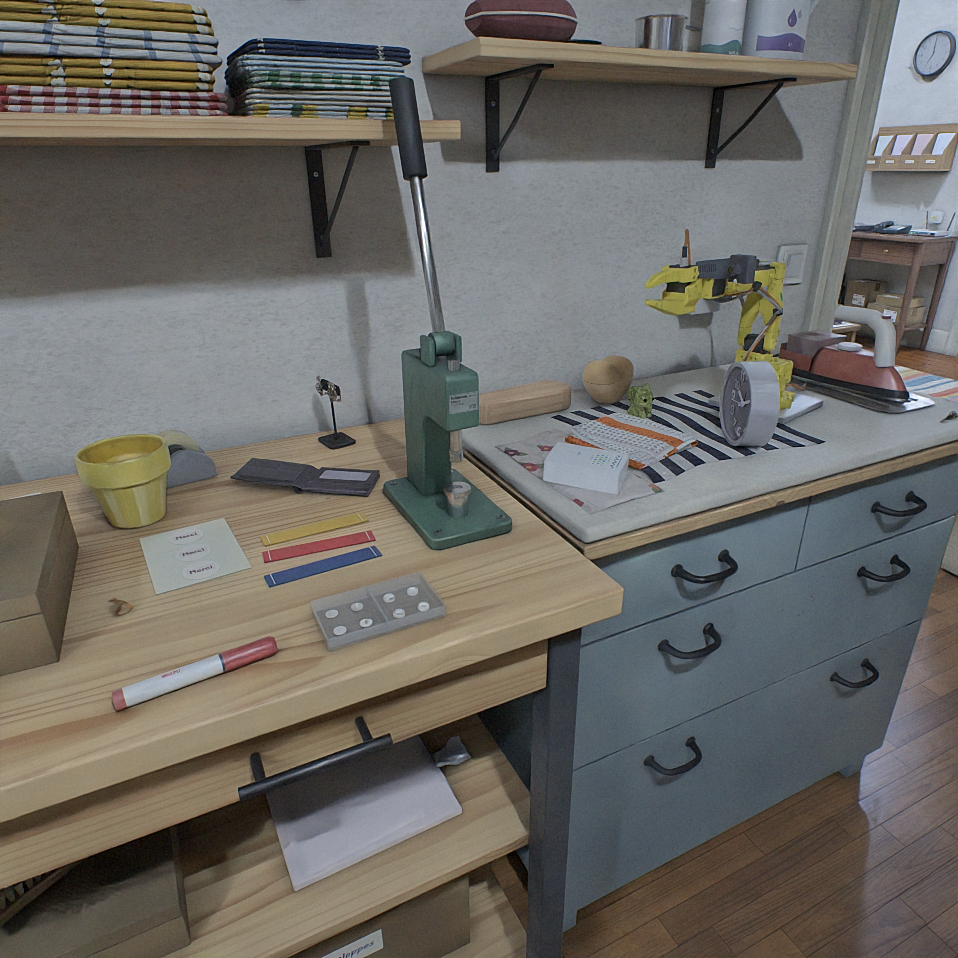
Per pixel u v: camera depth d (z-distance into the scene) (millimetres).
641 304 1387
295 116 783
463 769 1039
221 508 900
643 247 1338
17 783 502
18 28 639
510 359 1297
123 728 548
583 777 1073
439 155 1096
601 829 1153
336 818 949
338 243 1077
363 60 793
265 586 732
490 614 682
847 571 1197
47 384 971
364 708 669
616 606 728
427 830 945
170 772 597
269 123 738
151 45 690
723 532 1001
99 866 820
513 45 890
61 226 910
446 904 1057
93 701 576
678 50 1042
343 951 988
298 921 833
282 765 650
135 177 926
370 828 934
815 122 1413
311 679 598
